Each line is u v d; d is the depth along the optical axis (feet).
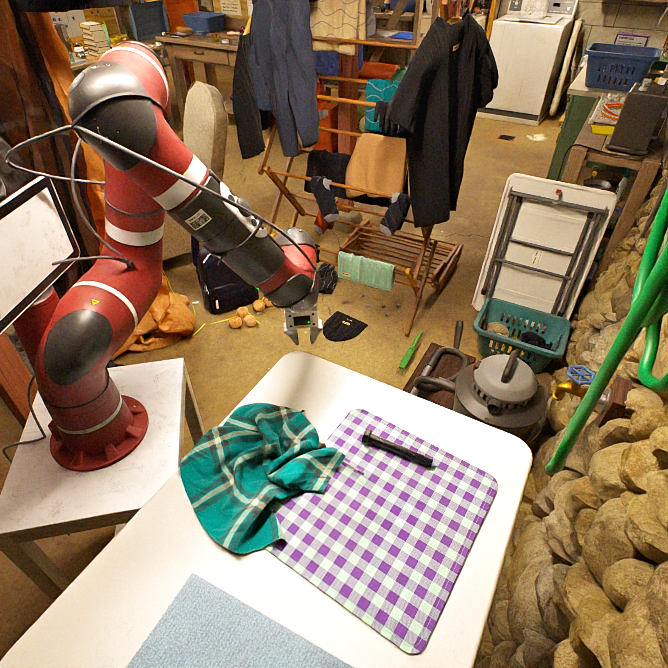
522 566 4.316
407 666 2.086
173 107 18.430
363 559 2.424
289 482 2.620
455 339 8.120
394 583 2.336
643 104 6.354
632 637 2.141
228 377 7.500
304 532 2.530
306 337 8.226
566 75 17.045
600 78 9.371
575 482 3.864
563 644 2.842
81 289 2.780
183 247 9.265
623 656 2.118
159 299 7.660
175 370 4.030
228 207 2.321
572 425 2.647
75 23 14.338
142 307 3.033
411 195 6.299
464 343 8.115
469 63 5.791
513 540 5.040
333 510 2.625
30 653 2.121
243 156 6.825
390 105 5.305
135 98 1.973
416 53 5.155
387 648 2.138
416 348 8.018
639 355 3.784
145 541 2.505
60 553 5.405
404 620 2.212
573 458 4.293
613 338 4.956
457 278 9.598
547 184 7.391
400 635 2.166
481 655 4.329
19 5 3.961
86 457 3.331
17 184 5.518
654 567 2.620
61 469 3.299
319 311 8.777
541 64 15.734
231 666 2.028
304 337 8.226
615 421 3.696
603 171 9.627
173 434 3.526
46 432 3.538
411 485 2.743
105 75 1.927
